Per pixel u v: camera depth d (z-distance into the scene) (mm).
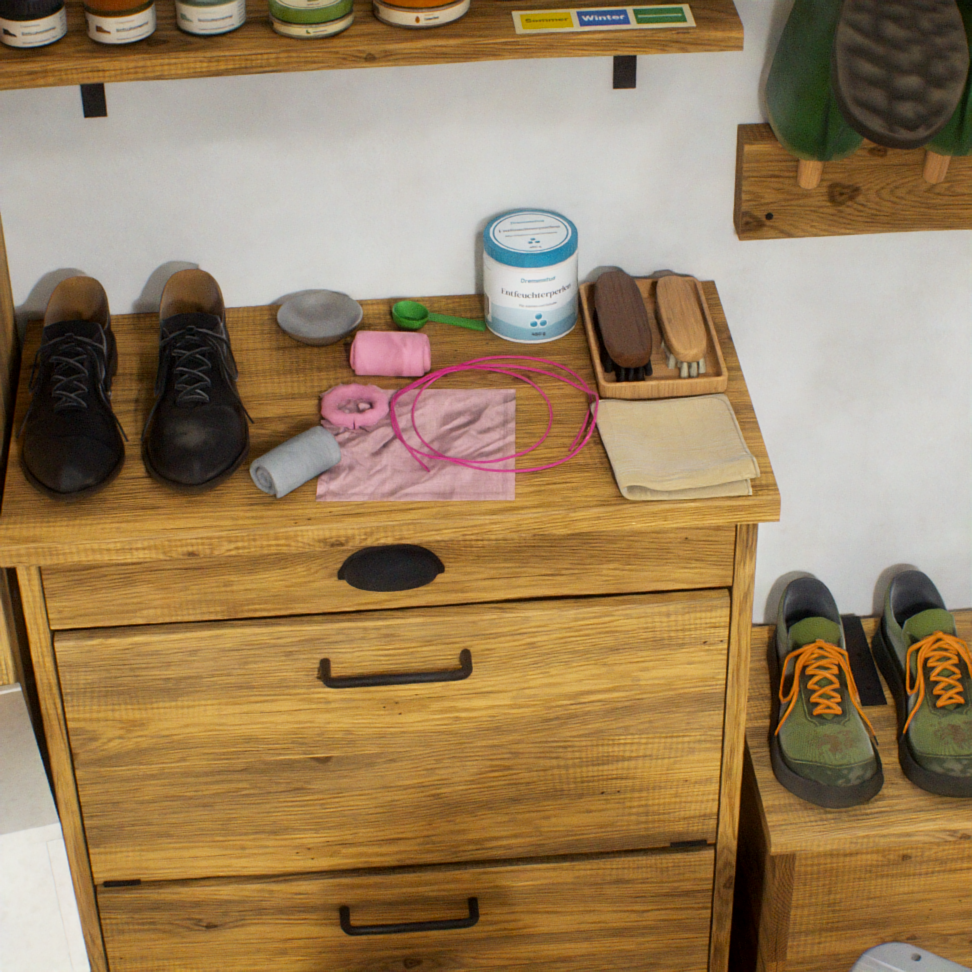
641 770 2525
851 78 2016
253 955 2636
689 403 2387
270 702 2419
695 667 2447
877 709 2730
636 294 2495
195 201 2488
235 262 2537
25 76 2199
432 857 2572
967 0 2179
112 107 2414
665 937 2683
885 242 2601
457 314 2549
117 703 2401
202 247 2522
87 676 2376
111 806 2483
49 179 2455
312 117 2444
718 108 2484
